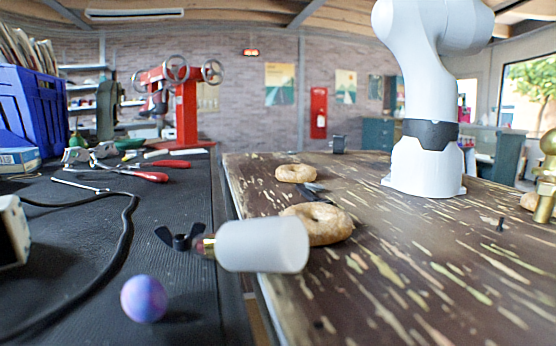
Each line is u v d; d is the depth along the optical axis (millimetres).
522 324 152
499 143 2650
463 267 227
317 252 276
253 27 4731
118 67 4266
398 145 508
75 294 181
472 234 298
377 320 172
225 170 752
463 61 5253
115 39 4112
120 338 153
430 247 275
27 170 658
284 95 5274
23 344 146
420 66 423
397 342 148
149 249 286
